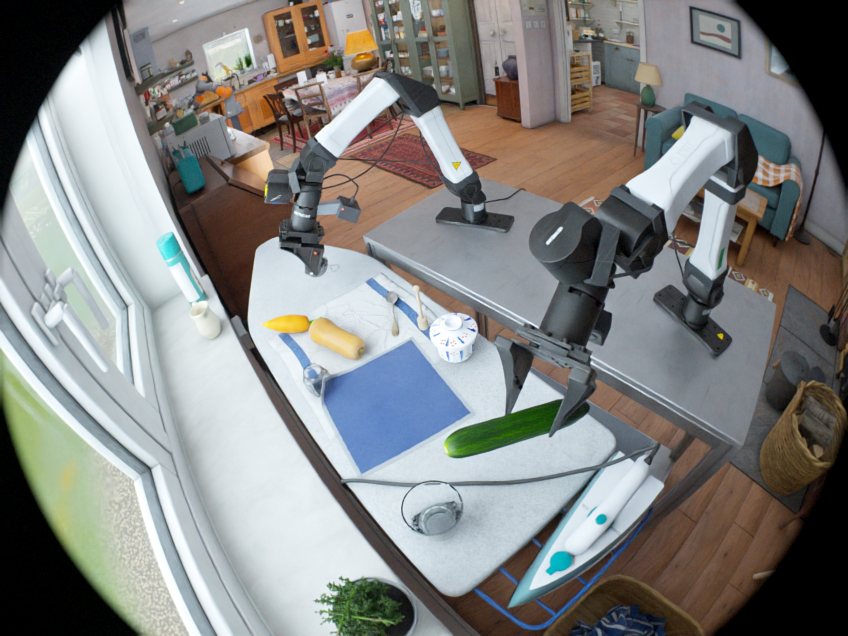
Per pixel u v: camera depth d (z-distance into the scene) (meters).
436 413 0.678
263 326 0.907
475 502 0.551
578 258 0.353
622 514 0.448
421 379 0.735
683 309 0.672
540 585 0.401
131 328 0.776
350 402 0.717
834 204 1.782
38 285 0.327
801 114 1.690
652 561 1.025
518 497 0.545
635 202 0.382
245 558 0.483
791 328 1.579
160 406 0.666
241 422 0.685
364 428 0.674
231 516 0.540
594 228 0.355
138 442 0.466
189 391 0.756
